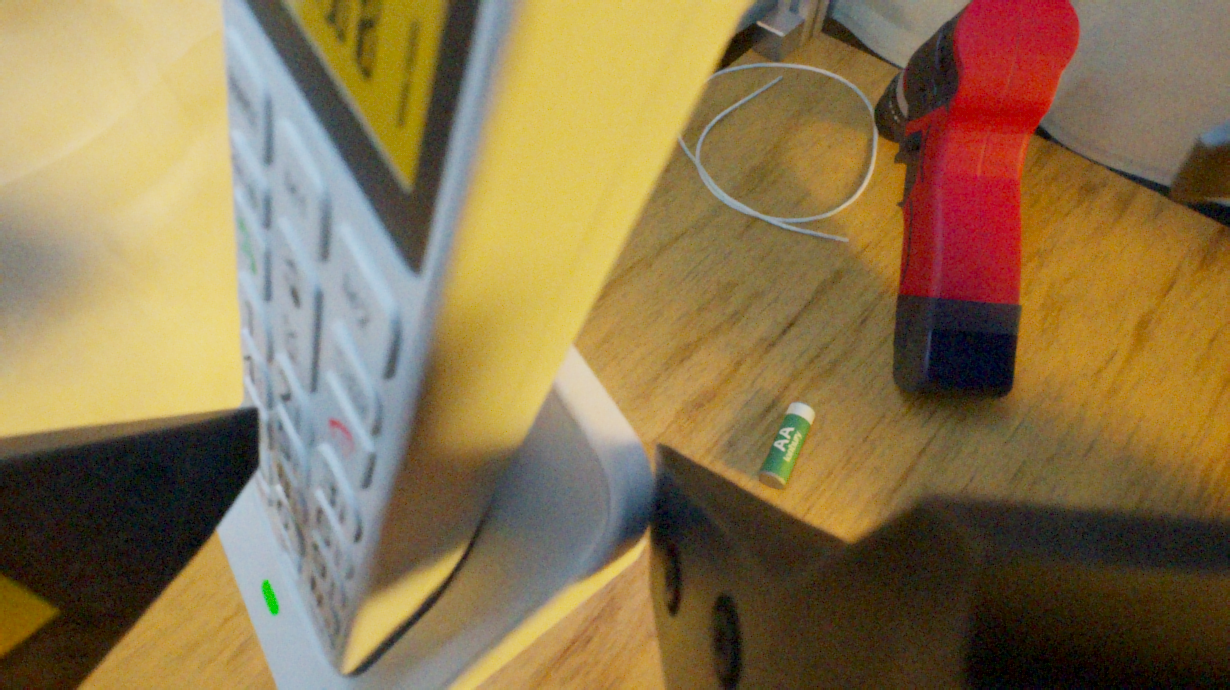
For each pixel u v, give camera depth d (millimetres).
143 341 327
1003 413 398
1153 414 395
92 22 246
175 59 283
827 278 452
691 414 402
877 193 490
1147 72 444
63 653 78
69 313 296
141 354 331
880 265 456
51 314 292
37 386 310
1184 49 424
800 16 557
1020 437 390
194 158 305
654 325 436
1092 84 474
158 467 88
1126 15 438
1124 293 439
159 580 91
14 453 71
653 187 498
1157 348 418
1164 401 399
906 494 374
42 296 284
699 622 73
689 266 460
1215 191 74
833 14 597
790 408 390
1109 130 482
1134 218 472
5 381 299
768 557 59
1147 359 414
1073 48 339
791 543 64
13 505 70
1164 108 452
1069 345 420
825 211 482
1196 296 437
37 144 247
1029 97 349
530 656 336
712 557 69
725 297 446
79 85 248
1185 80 435
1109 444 386
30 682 75
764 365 418
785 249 465
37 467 72
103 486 81
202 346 351
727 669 62
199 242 320
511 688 329
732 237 472
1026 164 501
